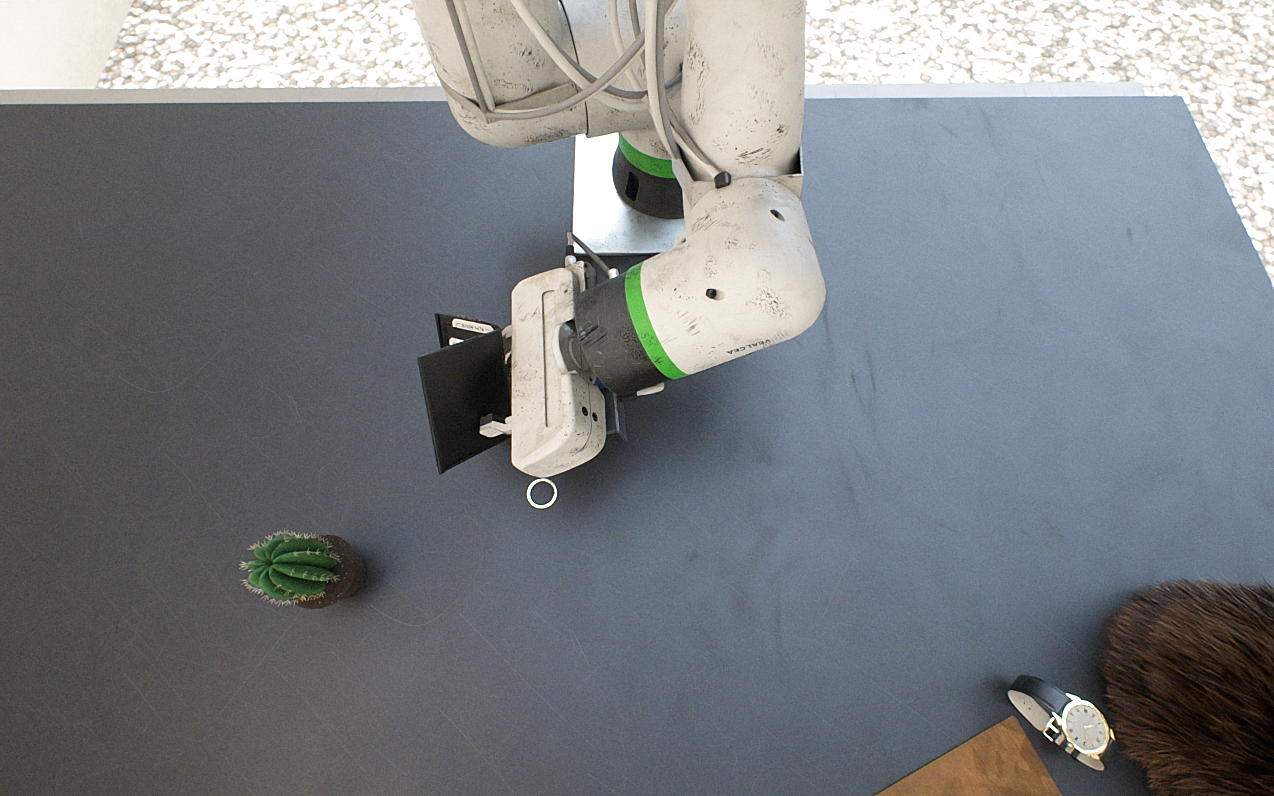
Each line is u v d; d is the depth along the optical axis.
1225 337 0.720
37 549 0.615
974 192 0.799
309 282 0.738
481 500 0.638
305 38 1.977
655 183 0.725
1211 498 0.646
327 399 0.680
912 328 0.721
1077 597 0.606
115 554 0.614
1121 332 0.721
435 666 0.577
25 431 0.662
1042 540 0.627
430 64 1.938
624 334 0.469
